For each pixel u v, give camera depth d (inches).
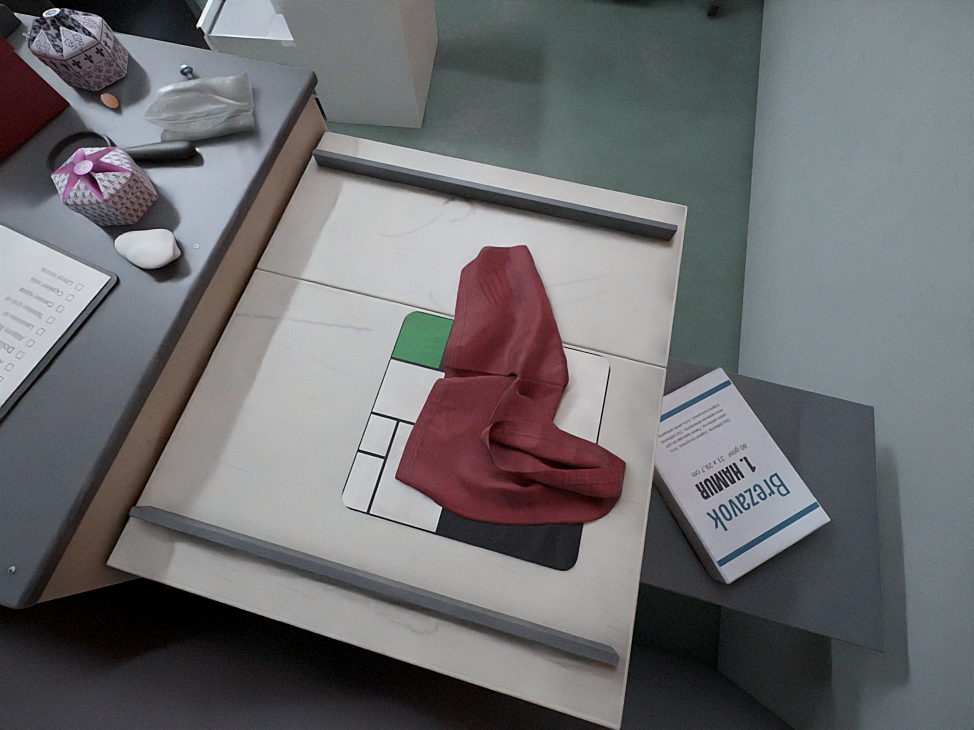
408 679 26.21
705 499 26.89
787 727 36.32
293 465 19.07
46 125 22.22
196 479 18.89
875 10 49.75
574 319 21.37
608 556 17.77
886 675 29.93
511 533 18.04
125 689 18.36
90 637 21.39
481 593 17.34
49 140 21.88
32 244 19.59
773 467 27.52
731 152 73.66
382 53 63.32
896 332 36.07
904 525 31.30
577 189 24.04
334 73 67.23
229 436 19.52
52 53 21.06
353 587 17.44
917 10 43.00
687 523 26.86
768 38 79.42
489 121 76.30
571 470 17.63
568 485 17.60
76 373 17.68
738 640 46.22
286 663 24.11
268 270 22.46
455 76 80.05
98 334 18.26
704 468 27.53
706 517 26.54
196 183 20.92
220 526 18.24
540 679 16.36
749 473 27.41
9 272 19.10
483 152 73.95
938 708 26.36
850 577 27.25
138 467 18.61
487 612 16.58
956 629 26.45
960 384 29.84
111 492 17.58
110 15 79.92
